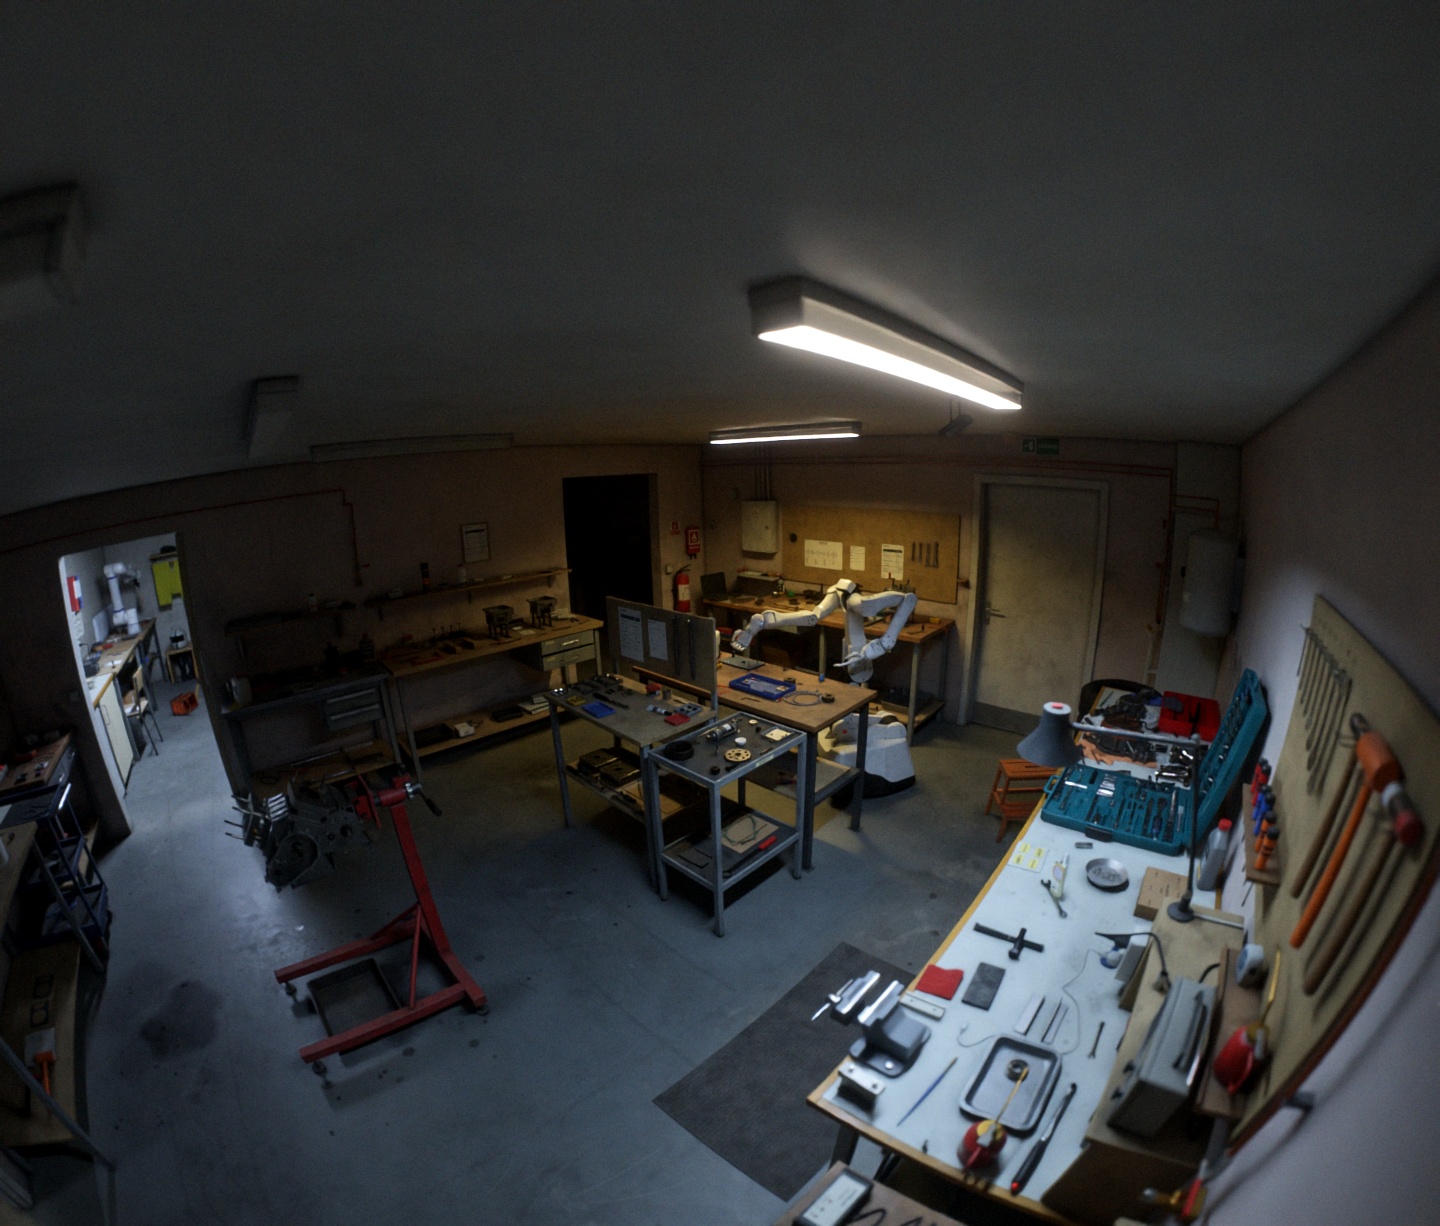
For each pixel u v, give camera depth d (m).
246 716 2.930
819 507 5.337
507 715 4.562
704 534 6.465
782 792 3.024
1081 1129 0.709
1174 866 1.440
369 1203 0.995
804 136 0.411
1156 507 3.326
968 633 4.541
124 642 4.354
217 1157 0.896
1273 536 1.570
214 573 3.089
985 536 4.394
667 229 0.632
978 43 0.247
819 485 5.309
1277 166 0.249
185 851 2.631
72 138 0.127
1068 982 1.112
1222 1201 0.278
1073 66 0.242
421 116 0.316
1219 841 1.268
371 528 3.934
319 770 3.536
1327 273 0.384
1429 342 0.294
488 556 4.689
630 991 2.188
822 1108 0.900
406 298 0.759
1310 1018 0.360
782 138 0.416
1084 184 0.415
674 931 2.576
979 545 4.354
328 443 2.628
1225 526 2.802
